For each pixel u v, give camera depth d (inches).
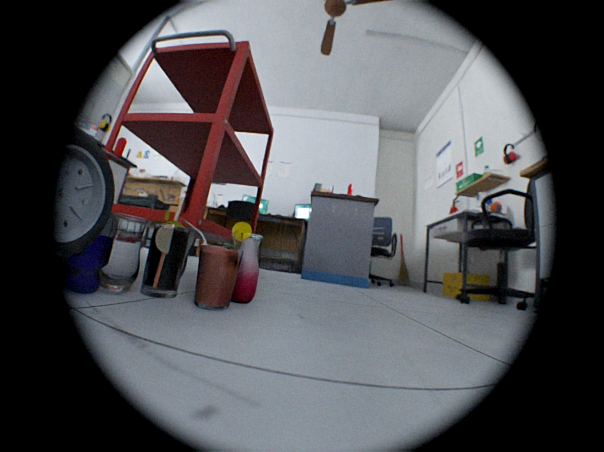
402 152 168.25
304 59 120.67
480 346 13.93
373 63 116.13
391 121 162.32
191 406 5.15
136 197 125.08
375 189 163.00
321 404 6.34
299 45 111.84
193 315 13.66
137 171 154.88
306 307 23.01
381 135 171.95
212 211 128.47
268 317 16.56
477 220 66.95
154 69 135.03
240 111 42.42
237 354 9.17
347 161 153.70
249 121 45.41
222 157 34.89
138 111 172.52
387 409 6.29
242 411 5.43
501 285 50.68
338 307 25.84
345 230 73.74
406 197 160.76
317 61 120.89
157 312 12.63
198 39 111.67
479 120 89.28
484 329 20.12
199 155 35.18
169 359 7.44
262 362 8.81
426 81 120.51
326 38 86.62
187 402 5.27
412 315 26.17
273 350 10.31
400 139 170.02
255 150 158.51
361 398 6.90
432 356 11.70
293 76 134.46
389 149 169.18
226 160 35.84
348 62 118.40
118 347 7.14
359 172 151.66
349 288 59.39
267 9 92.79
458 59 100.47
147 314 11.82
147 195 154.71
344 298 35.47
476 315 30.56
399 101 140.99
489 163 81.91
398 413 6.06
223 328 12.29
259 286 35.05
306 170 153.62
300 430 5.00
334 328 16.07
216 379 6.84
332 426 5.29
